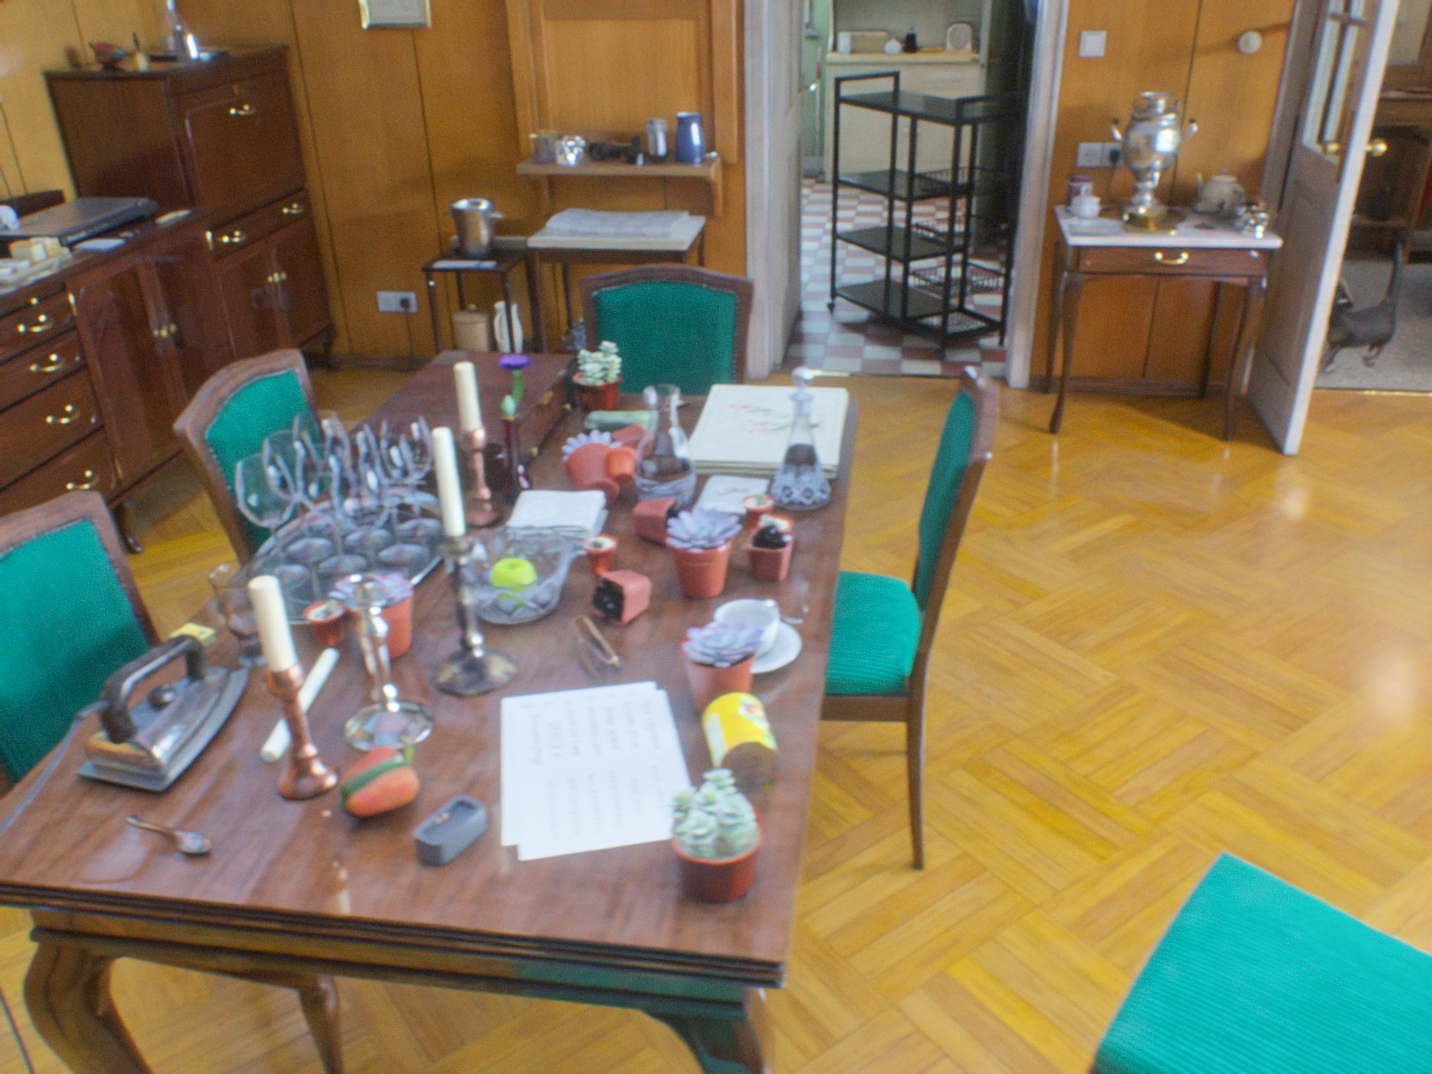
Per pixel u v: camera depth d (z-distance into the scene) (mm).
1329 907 1664
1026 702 2915
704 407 2616
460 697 1659
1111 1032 1491
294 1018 2120
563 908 1301
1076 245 4069
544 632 1805
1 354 3096
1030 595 3367
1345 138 3728
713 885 1286
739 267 4764
